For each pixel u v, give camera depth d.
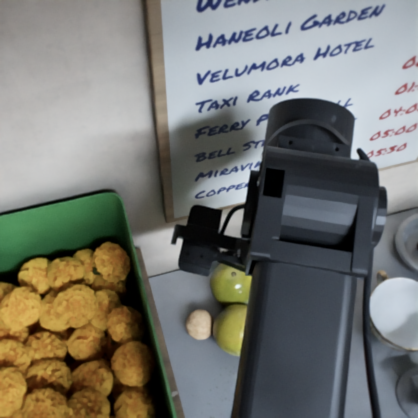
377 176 0.279
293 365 0.256
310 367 0.256
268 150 0.290
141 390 0.512
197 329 0.711
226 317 0.687
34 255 0.608
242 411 0.252
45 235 0.582
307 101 0.362
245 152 0.567
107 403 0.499
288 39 0.447
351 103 0.548
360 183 0.276
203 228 0.473
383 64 0.510
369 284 0.309
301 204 0.274
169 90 0.457
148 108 0.489
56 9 0.377
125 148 0.527
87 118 0.477
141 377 0.499
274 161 0.283
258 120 0.527
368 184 0.276
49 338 0.542
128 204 0.613
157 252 0.734
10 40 0.388
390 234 0.829
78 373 0.522
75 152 0.511
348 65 0.497
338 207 0.273
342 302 0.264
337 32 0.456
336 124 0.360
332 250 0.267
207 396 0.701
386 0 0.441
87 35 0.403
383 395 0.706
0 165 0.496
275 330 0.261
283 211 0.276
